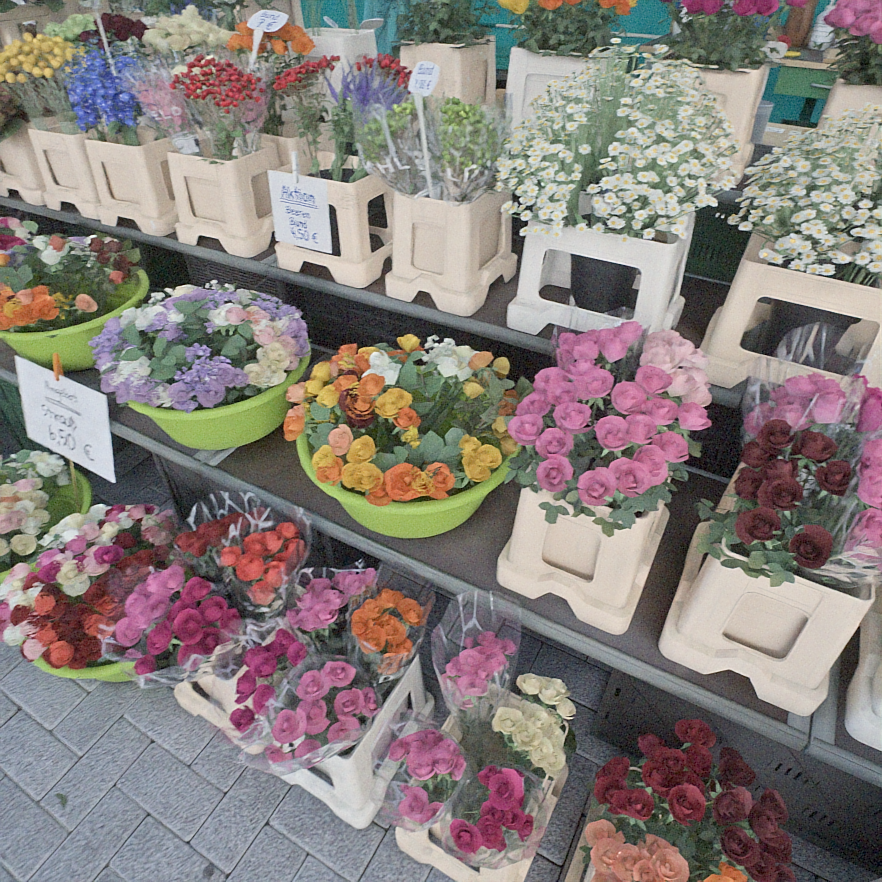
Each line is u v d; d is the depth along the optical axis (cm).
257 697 97.4
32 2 215.4
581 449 93.5
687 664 98.8
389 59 148.5
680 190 101.3
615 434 78.5
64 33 204.2
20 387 162.9
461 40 170.5
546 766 92.3
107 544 134.8
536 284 135.6
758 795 116.4
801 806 111.7
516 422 86.3
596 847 82.1
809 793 108.2
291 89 157.8
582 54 155.7
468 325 146.9
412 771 89.8
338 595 110.5
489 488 108.7
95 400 147.3
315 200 152.5
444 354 126.3
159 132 182.3
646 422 81.6
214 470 135.9
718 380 125.1
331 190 148.7
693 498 128.9
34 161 207.2
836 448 77.0
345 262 157.7
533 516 99.9
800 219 94.0
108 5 241.6
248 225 172.3
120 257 161.2
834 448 77.3
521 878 108.1
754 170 111.8
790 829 116.4
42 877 111.7
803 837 115.8
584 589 103.3
